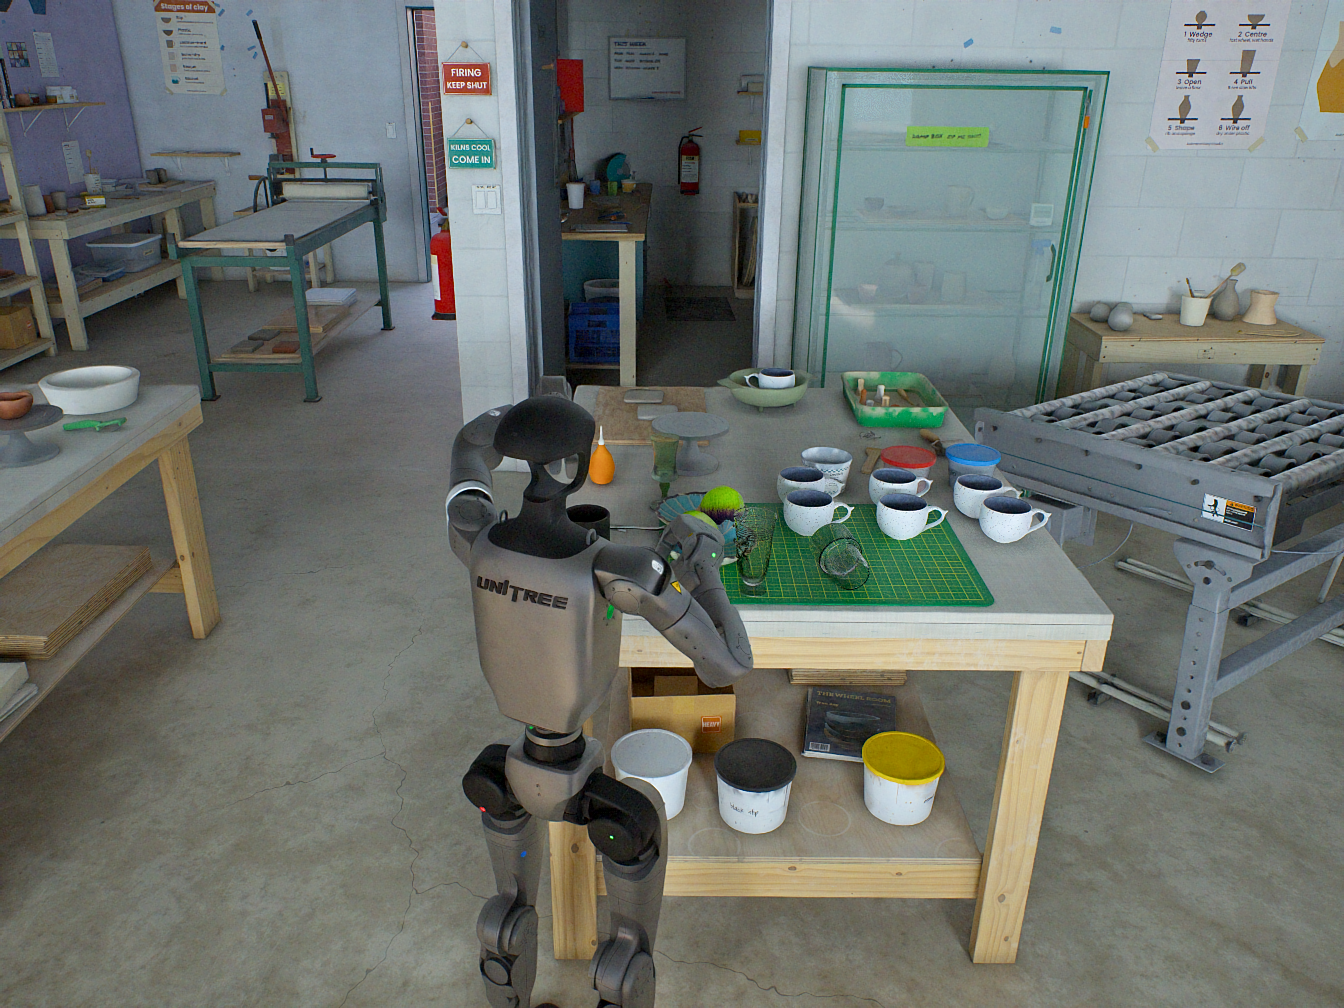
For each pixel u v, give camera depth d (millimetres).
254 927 2255
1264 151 4217
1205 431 2978
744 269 8410
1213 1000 2107
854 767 2397
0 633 2769
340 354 6583
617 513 2190
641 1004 1719
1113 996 2114
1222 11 4014
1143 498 2825
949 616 1813
